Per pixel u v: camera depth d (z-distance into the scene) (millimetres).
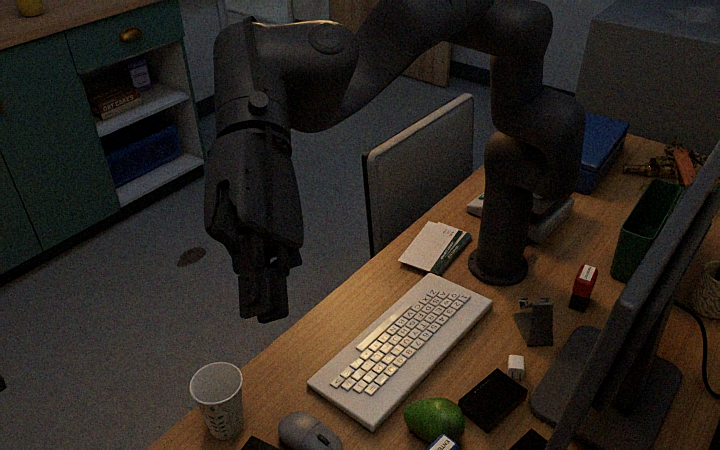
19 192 2218
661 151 1654
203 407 902
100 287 2352
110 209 2559
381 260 1307
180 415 1880
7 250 2264
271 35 624
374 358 1064
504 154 1085
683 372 1056
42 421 1870
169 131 2812
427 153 1503
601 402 824
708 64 1559
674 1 1792
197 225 2663
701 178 795
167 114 2902
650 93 1685
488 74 3726
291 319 2200
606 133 1562
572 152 1000
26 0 2104
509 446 947
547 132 966
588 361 684
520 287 1233
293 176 616
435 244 1326
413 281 1253
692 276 1252
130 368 2031
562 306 1189
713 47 1534
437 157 1547
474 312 1149
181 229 2641
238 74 601
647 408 979
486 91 3708
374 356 1068
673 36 1579
